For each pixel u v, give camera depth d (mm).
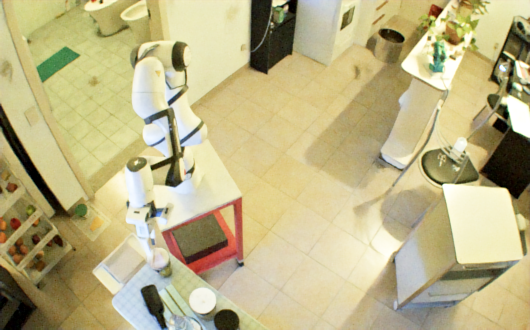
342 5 3009
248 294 2184
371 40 3967
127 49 3714
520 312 2010
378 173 2792
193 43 2666
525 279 2183
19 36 1412
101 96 3239
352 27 3579
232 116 3109
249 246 2387
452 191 1638
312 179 2736
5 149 1738
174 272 1379
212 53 2933
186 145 1400
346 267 2311
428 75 2184
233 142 2931
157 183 1164
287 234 2451
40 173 2044
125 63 3555
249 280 2241
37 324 1901
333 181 2731
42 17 4092
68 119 3048
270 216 2532
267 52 3264
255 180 2713
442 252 1599
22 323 1851
